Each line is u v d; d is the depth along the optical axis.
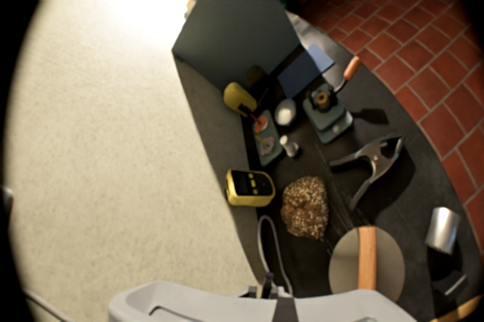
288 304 0.078
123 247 0.131
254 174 0.349
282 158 0.376
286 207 0.291
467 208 0.287
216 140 0.384
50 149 0.080
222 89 0.528
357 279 0.185
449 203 0.106
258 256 0.320
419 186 0.150
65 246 0.073
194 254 0.208
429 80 0.539
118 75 0.200
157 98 0.270
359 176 0.233
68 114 0.109
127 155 0.179
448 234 0.084
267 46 0.439
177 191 0.232
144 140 0.213
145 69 0.265
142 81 0.248
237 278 0.249
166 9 0.461
